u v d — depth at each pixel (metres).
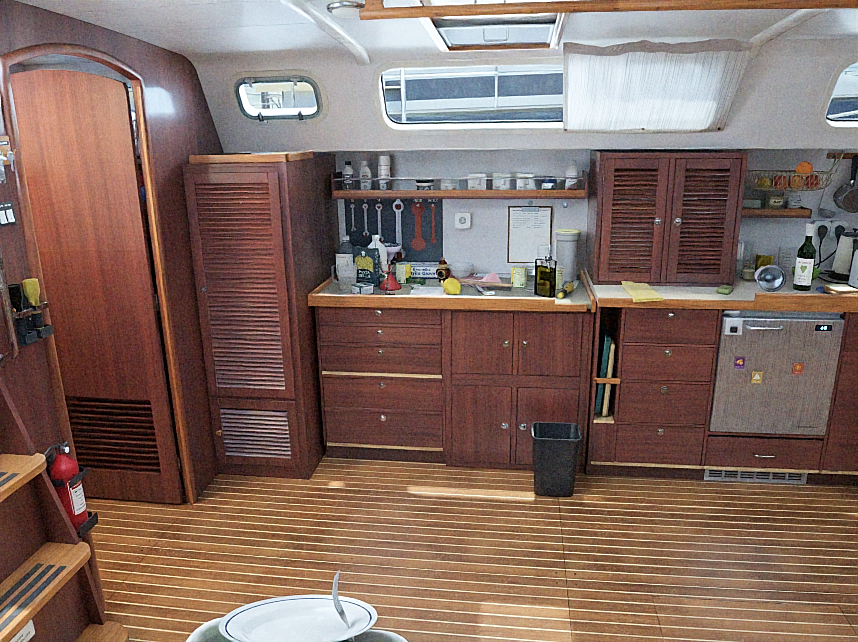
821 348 2.804
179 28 2.300
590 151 3.317
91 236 2.651
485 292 3.036
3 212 1.816
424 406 3.211
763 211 3.164
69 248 2.680
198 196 2.841
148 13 2.064
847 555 2.533
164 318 2.743
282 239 2.844
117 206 2.600
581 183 3.377
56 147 2.564
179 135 2.798
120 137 2.518
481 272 3.578
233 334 3.014
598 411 3.082
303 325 3.046
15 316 1.837
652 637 2.156
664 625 2.208
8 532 1.664
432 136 3.045
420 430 3.251
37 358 1.981
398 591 2.404
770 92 2.711
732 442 2.992
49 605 1.705
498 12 1.733
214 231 2.878
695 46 2.510
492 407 3.165
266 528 2.798
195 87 2.923
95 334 2.777
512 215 3.464
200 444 3.058
